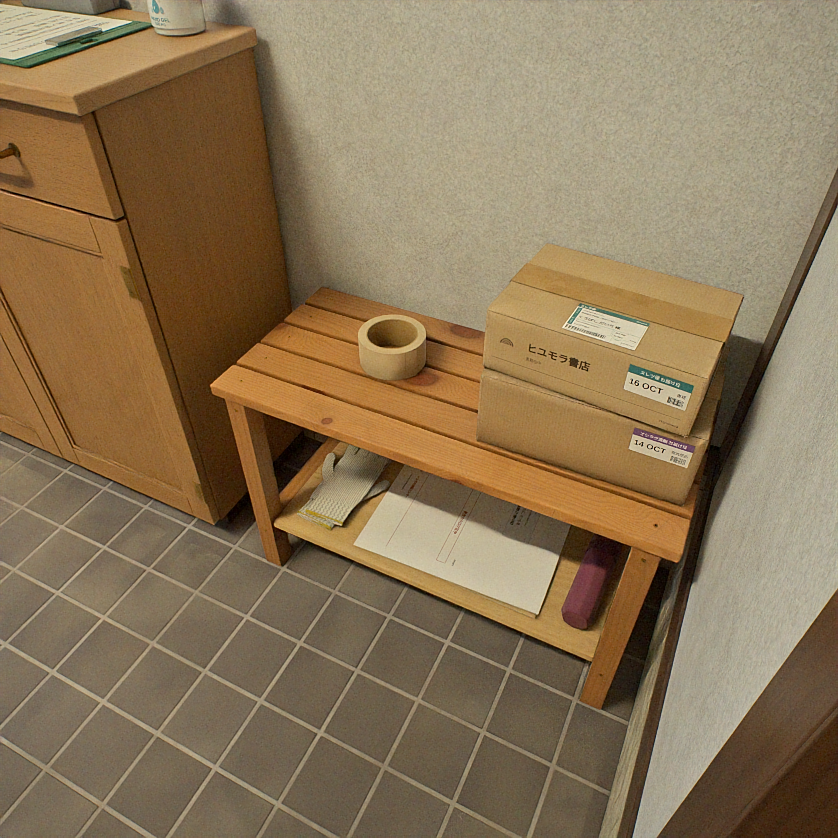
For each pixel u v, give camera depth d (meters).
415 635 1.204
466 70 0.903
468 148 0.969
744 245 0.880
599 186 0.918
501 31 0.854
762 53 0.747
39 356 1.215
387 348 1.011
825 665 0.246
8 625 1.217
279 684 1.137
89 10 1.028
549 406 0.843
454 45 0.890
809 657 0.267
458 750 1.059
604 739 1.071
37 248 1.011
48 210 0.932
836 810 0.252
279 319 1.290
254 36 0.989
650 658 1.086
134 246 0.924
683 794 0.501
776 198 0.830
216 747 1.062
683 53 0.781
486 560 1.152
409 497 1.255
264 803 1.003
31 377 1.267
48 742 1.067
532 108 0.894
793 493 0.469
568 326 0.777
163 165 0.924
